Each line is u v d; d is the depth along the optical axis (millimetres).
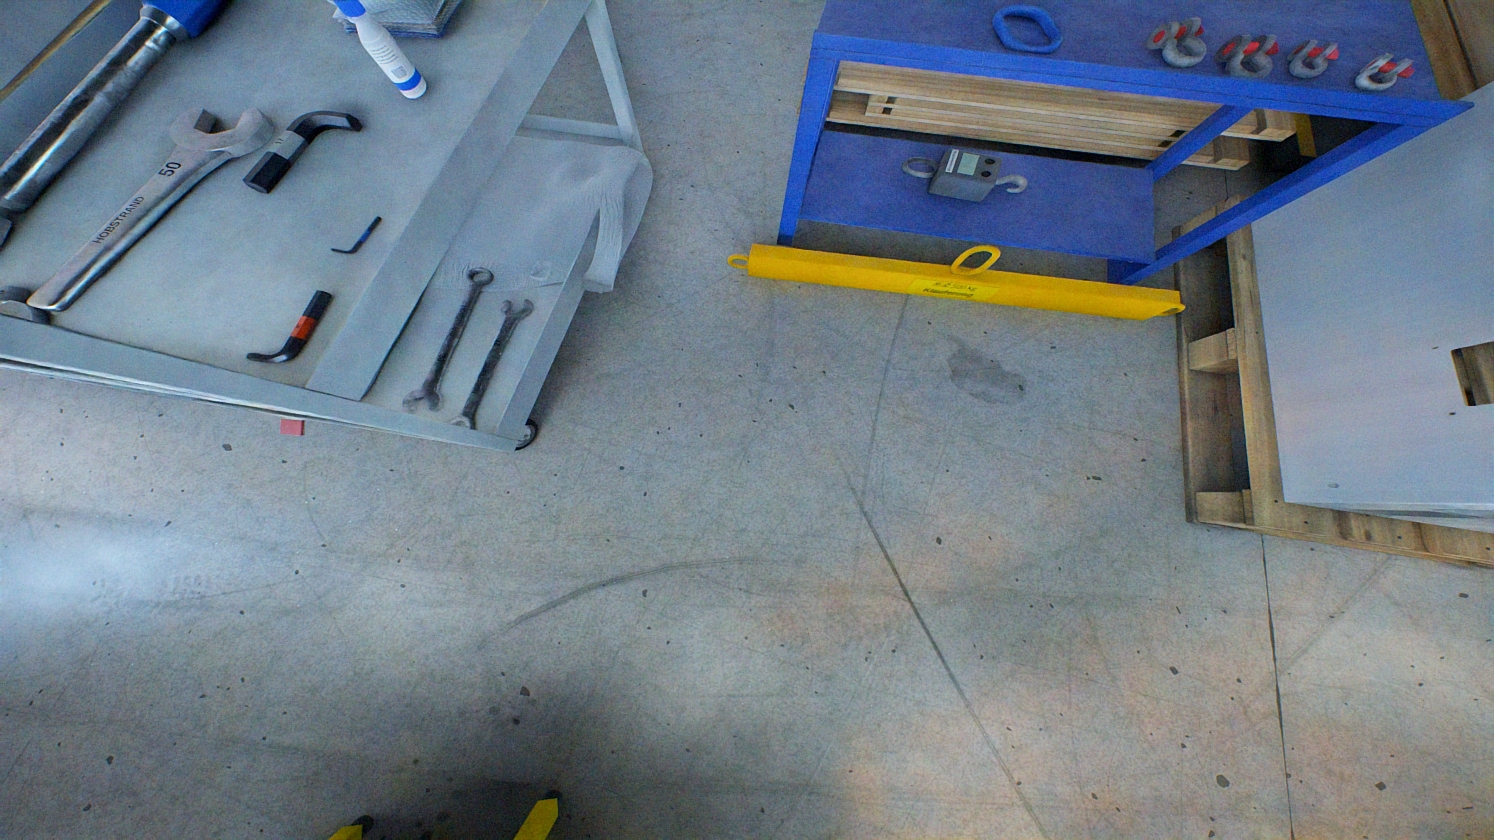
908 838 634
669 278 930
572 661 703
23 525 764
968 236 834
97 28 463
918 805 646
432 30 486
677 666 701
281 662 700
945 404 844
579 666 700
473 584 738
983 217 848
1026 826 639
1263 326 767
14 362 368
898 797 649
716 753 665
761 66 1134
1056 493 791
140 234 406
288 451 808
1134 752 668
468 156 424
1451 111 494
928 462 808
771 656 706
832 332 892
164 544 755
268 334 378
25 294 385
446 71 480
